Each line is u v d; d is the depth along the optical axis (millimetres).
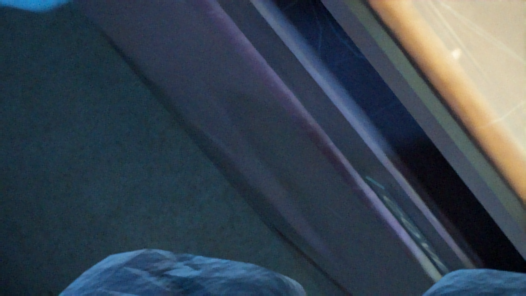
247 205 1165
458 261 403
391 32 246
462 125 253
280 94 454
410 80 251
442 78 249
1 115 1098
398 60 249
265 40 396
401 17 244
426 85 251
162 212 1147
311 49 370
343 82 374
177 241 1155
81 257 1137
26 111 1102
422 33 244
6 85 1095
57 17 1095
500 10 246
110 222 1137
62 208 1125
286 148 544
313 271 1011
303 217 718
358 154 410
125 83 1119
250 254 1174
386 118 379
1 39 1087
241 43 446
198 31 498
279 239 1067
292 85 417
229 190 1159
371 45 254
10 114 1100
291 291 82
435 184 386
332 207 565
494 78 248
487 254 395
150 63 805
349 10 247
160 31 614
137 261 86
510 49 248
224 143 790
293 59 380
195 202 1153
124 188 1135
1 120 1099
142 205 1142
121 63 1115
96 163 1125
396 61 250
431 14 243
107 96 1117
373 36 248
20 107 1101
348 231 583
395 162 384
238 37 444
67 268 1135
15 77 1095
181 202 1150
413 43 246
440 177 386
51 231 1126
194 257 85
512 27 247
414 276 507
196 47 542
